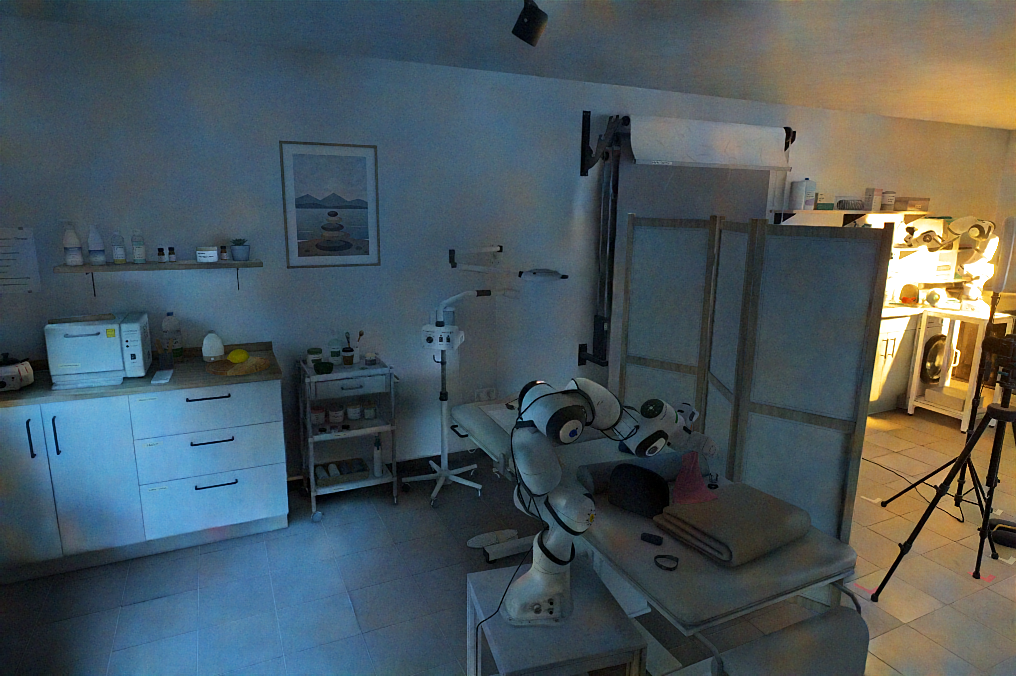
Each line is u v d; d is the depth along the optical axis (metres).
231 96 3.184
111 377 2.877
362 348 3.745
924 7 2.429
